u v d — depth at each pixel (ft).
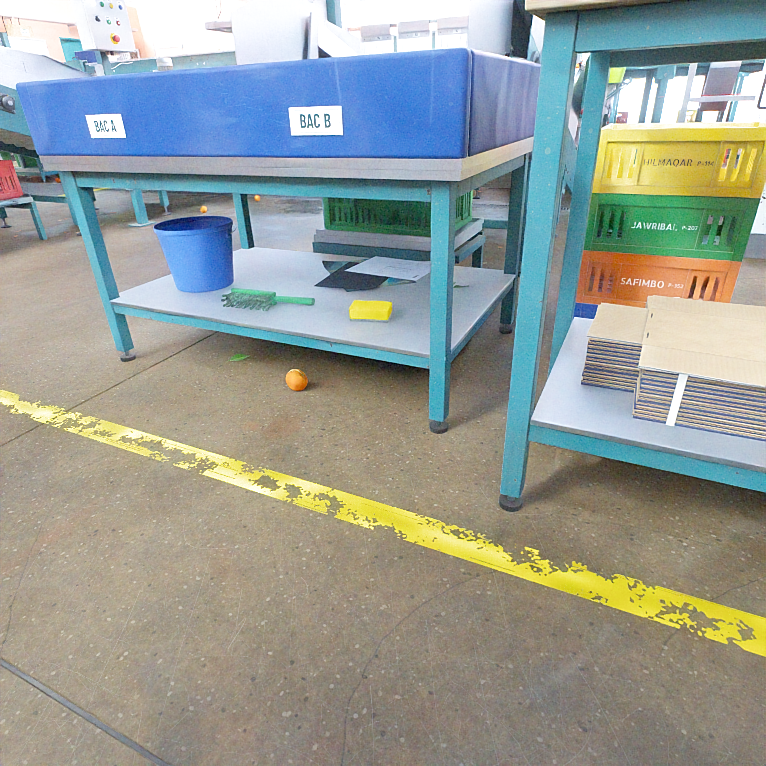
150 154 4.087
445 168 3.164
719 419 2.815
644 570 2.939
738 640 2.546
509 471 3.264
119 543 3.258
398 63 3.003
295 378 4.820
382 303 4.571
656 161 4.415
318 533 3.278
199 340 6.103
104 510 3.535
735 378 2.673
